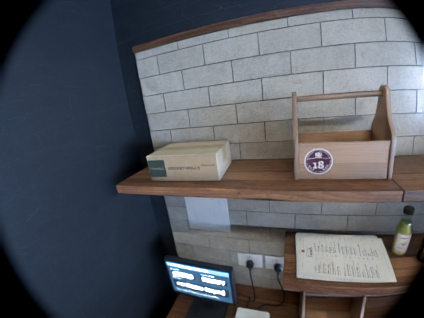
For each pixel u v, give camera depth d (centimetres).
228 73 72.4
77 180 66.8
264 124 73.8
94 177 73.5
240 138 78.3
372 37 54.9
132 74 85.9
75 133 66.6
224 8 66.8
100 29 75.2
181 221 100.9
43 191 55.6
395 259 58.5
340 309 82.8
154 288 103.2
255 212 86.0
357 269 57.5
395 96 57.5
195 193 60.5
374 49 55.7
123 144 88.0
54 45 58.0
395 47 53.3
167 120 86.1
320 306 85.2
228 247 96.4
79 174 67.7
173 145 78.6
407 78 54.7
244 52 68.6
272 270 92.5
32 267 49.5
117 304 78.7
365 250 63.9
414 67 52.8
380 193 43.9
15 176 48.1
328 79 62.8
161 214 105.1
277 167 67.1
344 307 81.8
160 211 104.7
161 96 83.6
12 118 47.4
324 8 55.8
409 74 54.1
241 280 100.5
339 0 55.3
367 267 57.2
